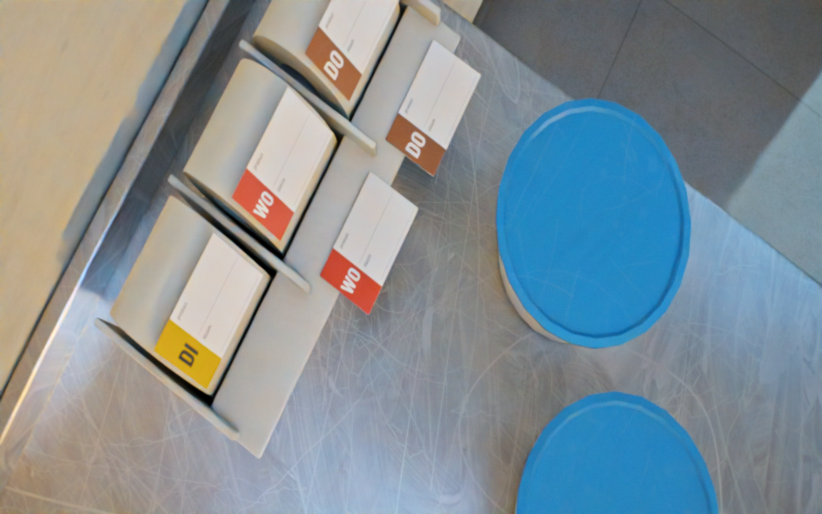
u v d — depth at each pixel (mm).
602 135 392
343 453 426
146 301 363
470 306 439
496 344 435
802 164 1411
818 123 1423
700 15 1453
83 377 431
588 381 433
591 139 392
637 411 372
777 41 1447
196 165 379
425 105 404
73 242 412
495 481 424
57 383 431
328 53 382
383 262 391
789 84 1434
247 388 382
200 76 439
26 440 423
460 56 461
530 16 1451
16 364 407
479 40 463
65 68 342
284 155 376
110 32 363
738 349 436
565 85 1430
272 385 383
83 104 367
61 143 363
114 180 418
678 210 387
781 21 1453
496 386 432
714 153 1413
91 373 431
